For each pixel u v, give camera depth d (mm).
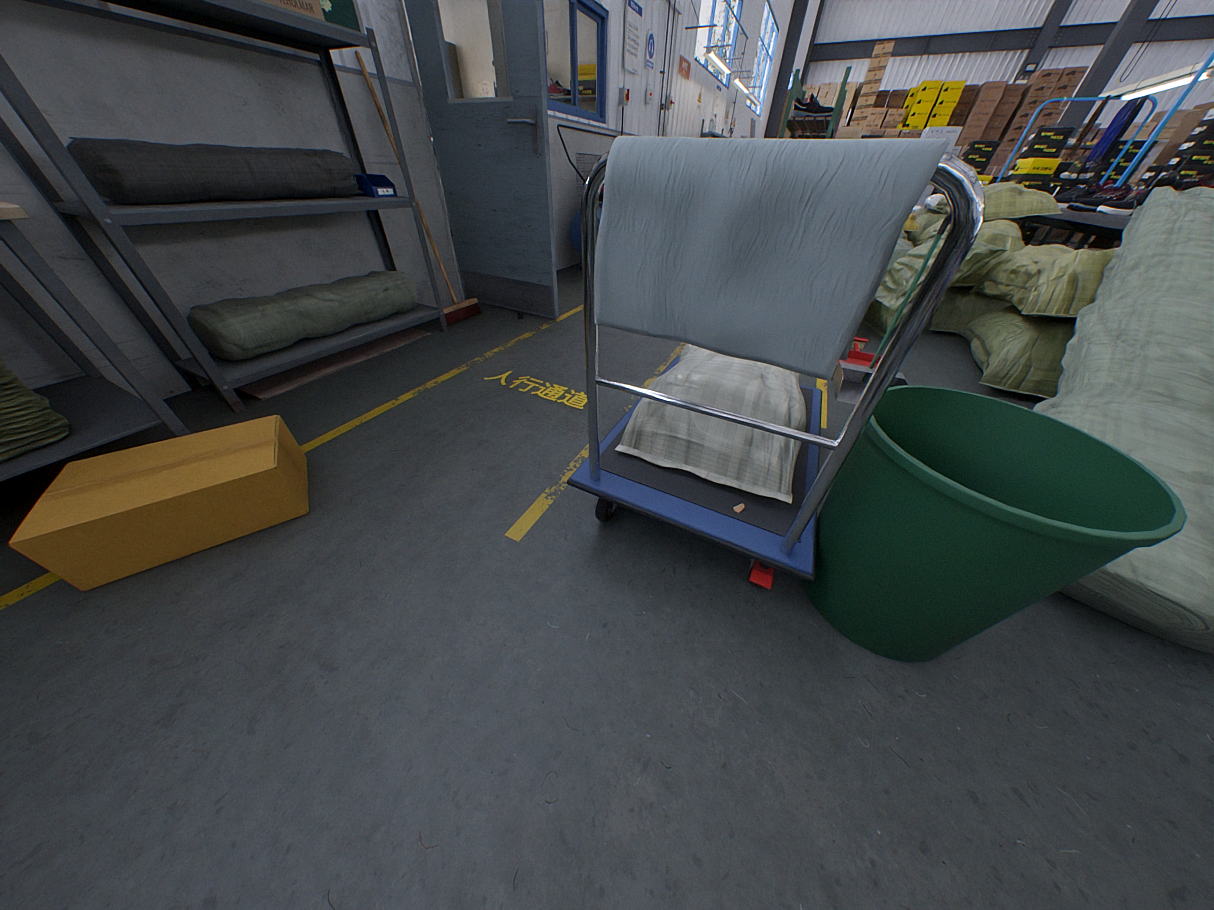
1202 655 825
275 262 1706
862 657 795
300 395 1578
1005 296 2020
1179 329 1143
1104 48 7933
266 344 1517
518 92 1824
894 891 534
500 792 602
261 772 611
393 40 1879
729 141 433
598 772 627
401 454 1286
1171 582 764
